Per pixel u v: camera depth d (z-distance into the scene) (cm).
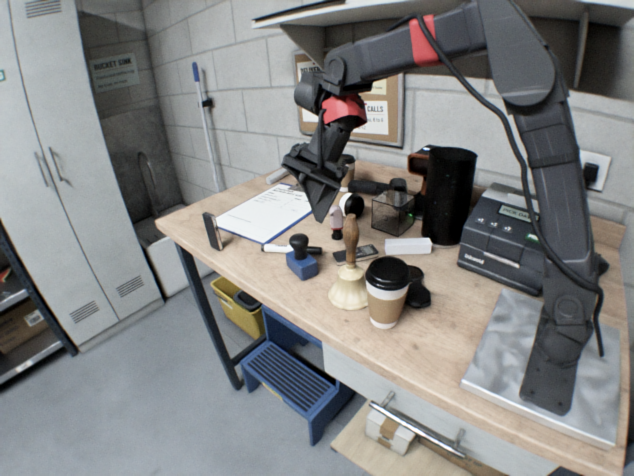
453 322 46.2
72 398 119.8
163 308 180.5
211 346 153.7
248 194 98.0
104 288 148.7
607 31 42.4
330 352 54.2
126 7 149.4
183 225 82.3
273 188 99.5
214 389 130.5
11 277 126.9
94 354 146.3
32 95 98.0
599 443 23.6
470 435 38.3
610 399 27.3
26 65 91.5
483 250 52.4
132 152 185.1
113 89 163.1
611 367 31.1
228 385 132.5
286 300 54.1
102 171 133.6
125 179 186.6
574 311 28.6
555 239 29.4
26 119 99.1
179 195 222.5
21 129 98.7
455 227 61.6
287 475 95.7
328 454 102.5
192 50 139.5
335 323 48.5
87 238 135.8
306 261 58.2
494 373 35.1
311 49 86.8
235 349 151.7
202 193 195.9
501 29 23.7
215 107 146.1
